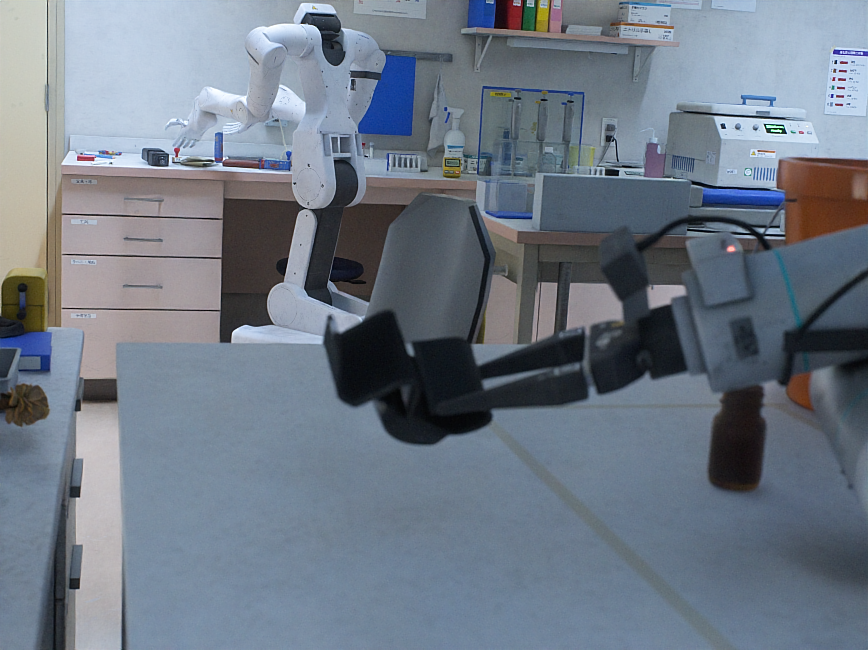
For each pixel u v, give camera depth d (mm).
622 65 5365
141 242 4368
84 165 4243
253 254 5112
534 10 4981
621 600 849
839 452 905
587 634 793
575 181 3107
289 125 5078
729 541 975
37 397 1599
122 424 1191
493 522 986
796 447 1253
